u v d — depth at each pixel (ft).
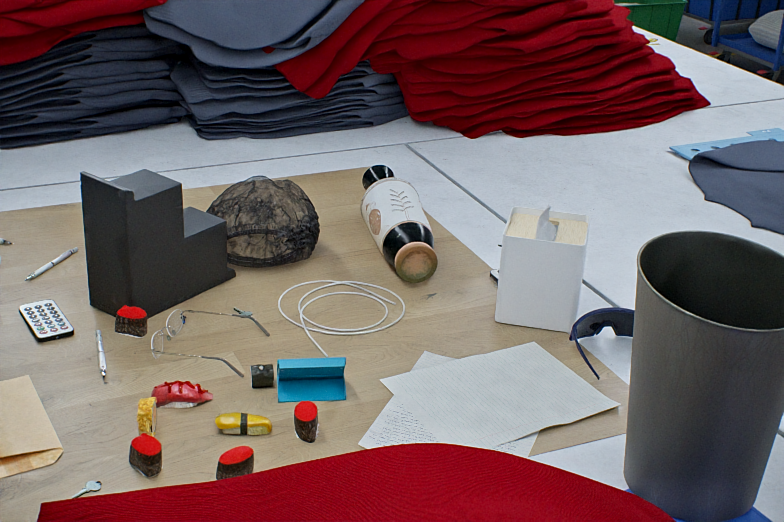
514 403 5.323
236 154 8.273
